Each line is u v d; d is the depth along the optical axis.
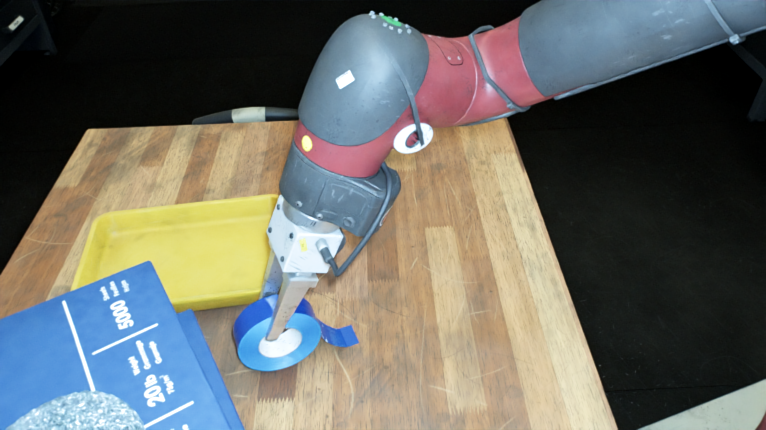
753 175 2.282
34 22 3.011
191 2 3.672
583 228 2.087
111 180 0.977
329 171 0.519
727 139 2.461
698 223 2.091
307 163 0.522
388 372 0.692
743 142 2.443
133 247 0.855
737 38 0.423
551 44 0.500
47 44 3.152
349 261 0.535
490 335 0.727
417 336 0.729
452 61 0.531
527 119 2.612
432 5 3.546
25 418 0.369
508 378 0.682
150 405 0.396
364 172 0.527
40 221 0.906
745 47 2.565
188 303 0.747
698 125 2.543
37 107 2.793
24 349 0.433
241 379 0.690
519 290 0.779
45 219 0.909
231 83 2.916
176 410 0.393
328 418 0.650
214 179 0.972
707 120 2.570
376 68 0.468
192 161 1.011
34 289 0.803
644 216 2.125
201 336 0.512
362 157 0.513
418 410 0.655
